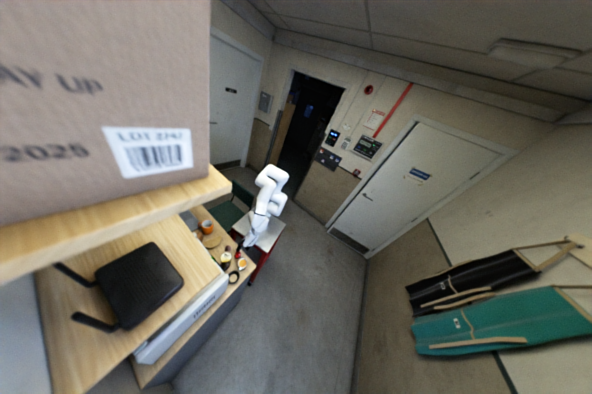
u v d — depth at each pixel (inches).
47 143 4.21
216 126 88.31
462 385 27.01
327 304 63.15
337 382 45.99
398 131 63.31
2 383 7.68
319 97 175.18
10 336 9.12
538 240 30.41
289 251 77.51
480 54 38.31
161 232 19.69
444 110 53.69
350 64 64.86
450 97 51.89
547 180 35.68
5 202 4.24
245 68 81.96
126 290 13.48
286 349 47.93
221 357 42.09
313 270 73.57
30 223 4.73
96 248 16.10
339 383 45.97
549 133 42.53
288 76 84.05
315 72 74.97
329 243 91.97
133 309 12.73
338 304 64.71
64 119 4.20
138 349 18.43
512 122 46.19
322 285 69.04
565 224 28.54
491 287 30.37
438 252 49.78
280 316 54.27
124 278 14.06
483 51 37.11
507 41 31.28
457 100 51.19
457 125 53.02
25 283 12.09
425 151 57.91
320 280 70.66
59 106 4.02
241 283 35.46
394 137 64.78
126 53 4.36
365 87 65.11
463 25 32.52
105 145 5.13
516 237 33.91
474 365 27.28
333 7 44.68
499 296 28.89
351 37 57.09
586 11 21.99
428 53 46.94
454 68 48.83
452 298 35.75
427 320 37.44
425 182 62.22
